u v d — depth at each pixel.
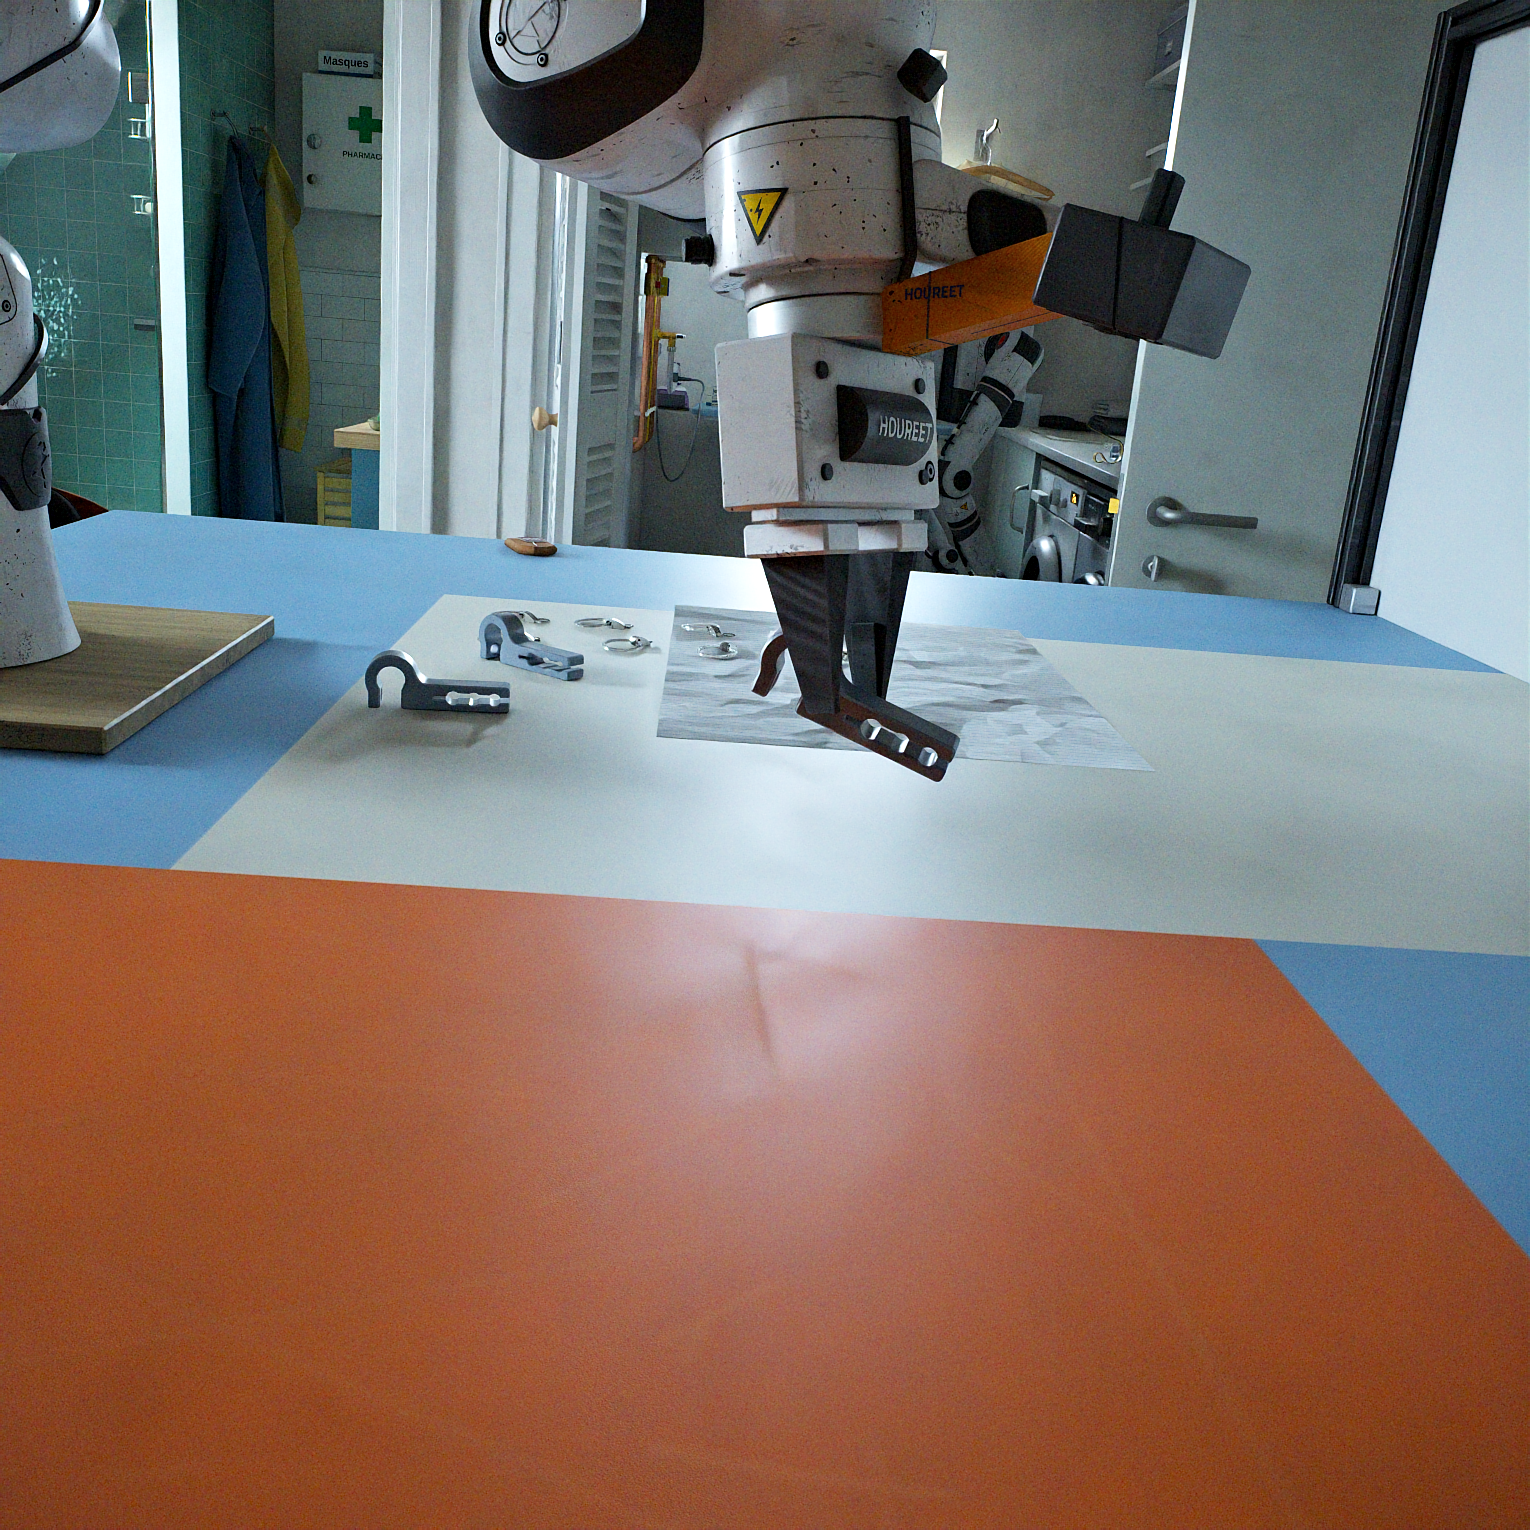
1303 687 1.151
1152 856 0.729
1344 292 1.929
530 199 2.260
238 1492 0.299
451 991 0.523
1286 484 2.000
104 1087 0.443
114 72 0.861
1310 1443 0.339
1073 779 0.849
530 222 2.269
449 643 1.052
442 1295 0.363
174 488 4.513
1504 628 1.285
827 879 0.661
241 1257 0.371
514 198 2.260
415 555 1.397
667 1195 0.413
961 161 4.866
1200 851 0.743
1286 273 1.925
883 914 0.627
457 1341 0.348
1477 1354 0.375
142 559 1.263
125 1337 0.340
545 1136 0.437
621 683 0.980
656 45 0.515
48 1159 0.405
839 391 0.525
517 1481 0.308
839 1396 0.341
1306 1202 0.437
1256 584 2.038
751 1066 0.489
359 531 1.508
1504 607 1.287
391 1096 0.452
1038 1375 0.353
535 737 0.841
